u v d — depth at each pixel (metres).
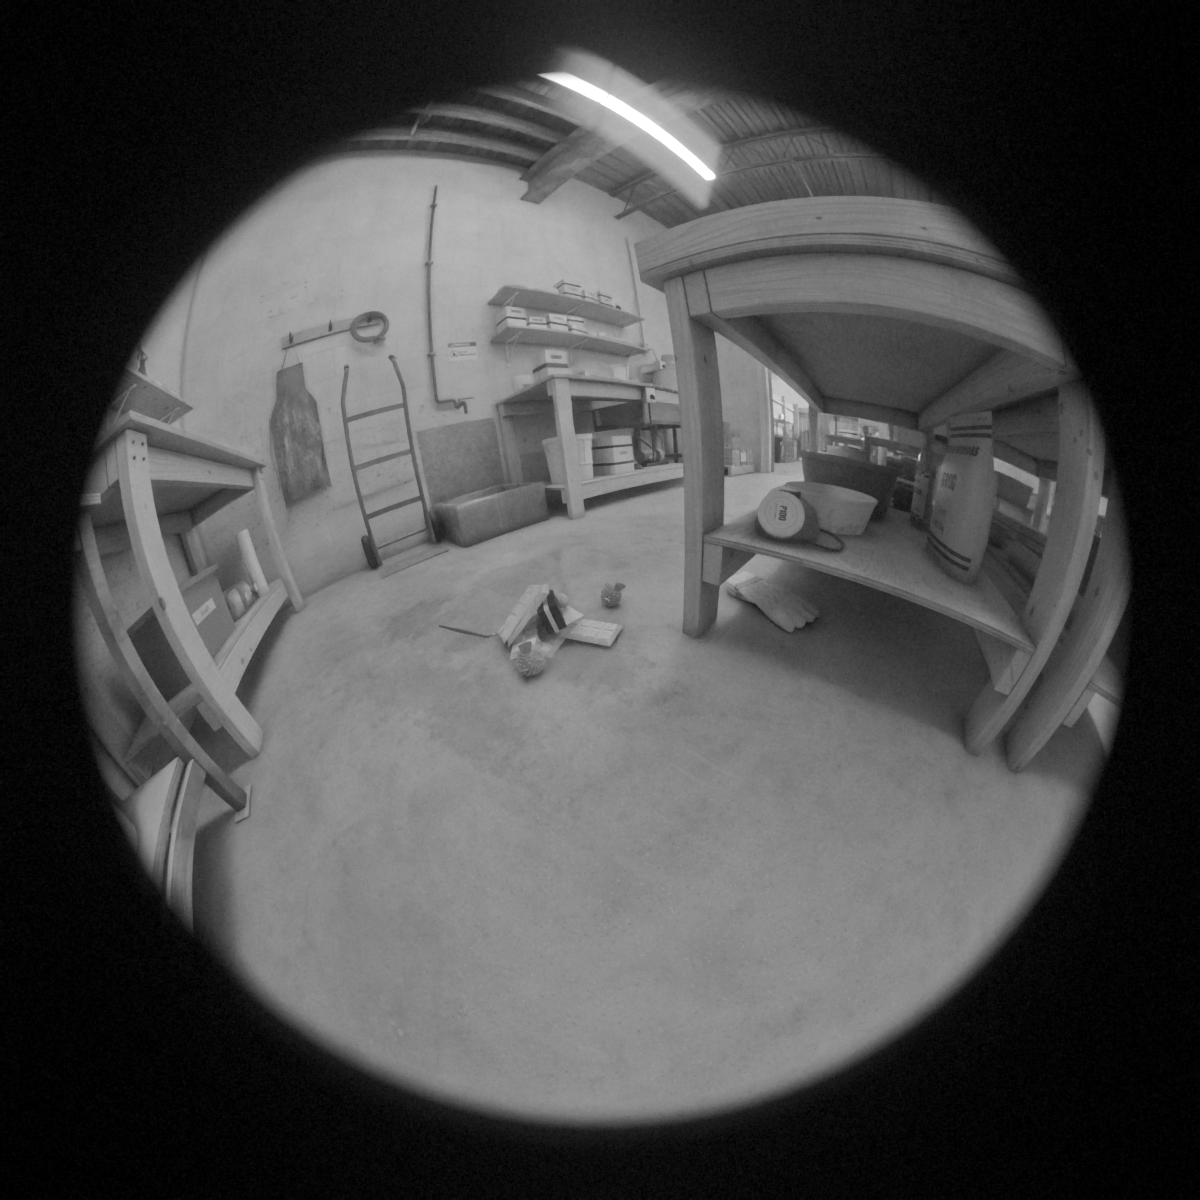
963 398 0.222
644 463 2.338
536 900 0.208
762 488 2.190
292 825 0.207
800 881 0.177
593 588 0.841
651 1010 0.082
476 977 0.109
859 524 0.434
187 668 0.162
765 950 0.118
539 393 1.532
